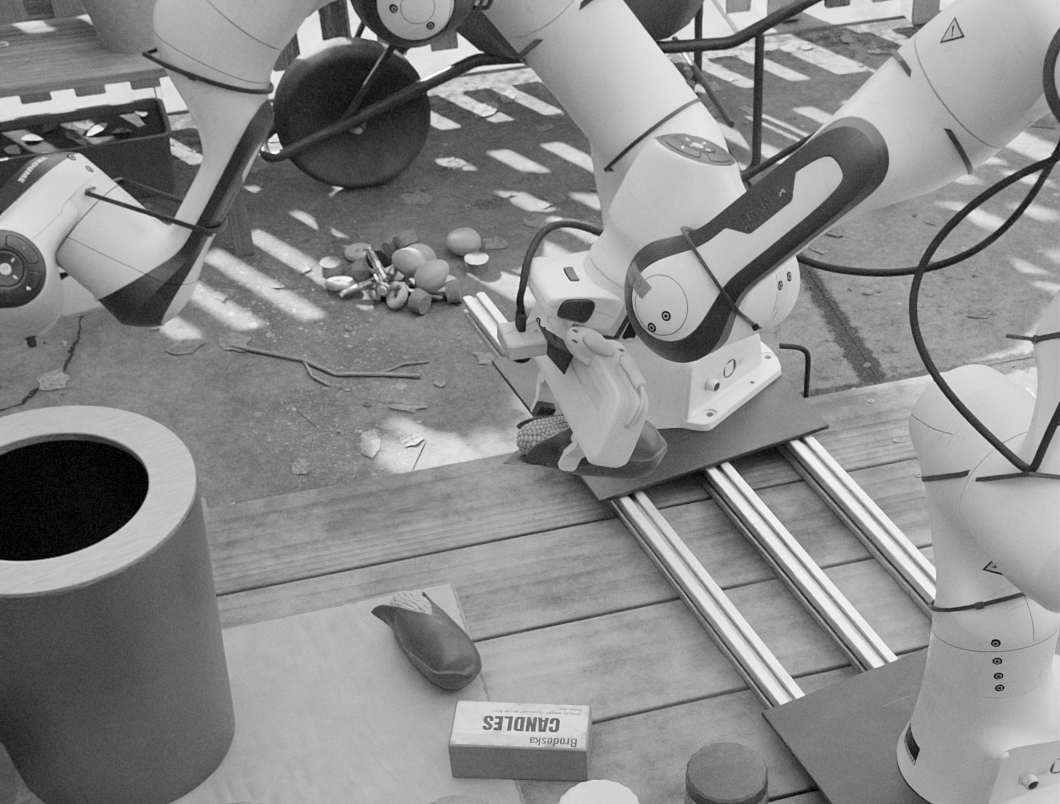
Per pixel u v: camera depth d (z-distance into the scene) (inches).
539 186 156.40
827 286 146.67
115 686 59.58
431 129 163.18
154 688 60.76
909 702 67.70
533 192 155.89
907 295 146.03
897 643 72.01
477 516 76.89
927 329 142.68
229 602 72.73
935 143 52.68
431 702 69.02
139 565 56.83
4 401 133.09
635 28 67.14
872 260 149.59
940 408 56.66
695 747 67.75
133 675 59.69
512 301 144.00
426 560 74.82
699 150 58.12
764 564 75.17
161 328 140.16
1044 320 53.11
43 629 56.65
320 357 137.98
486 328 84.74
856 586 74.35
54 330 139.62
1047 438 51.97
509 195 155.15
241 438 130.69
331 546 75.29
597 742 67.81
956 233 152.90
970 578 58.37
